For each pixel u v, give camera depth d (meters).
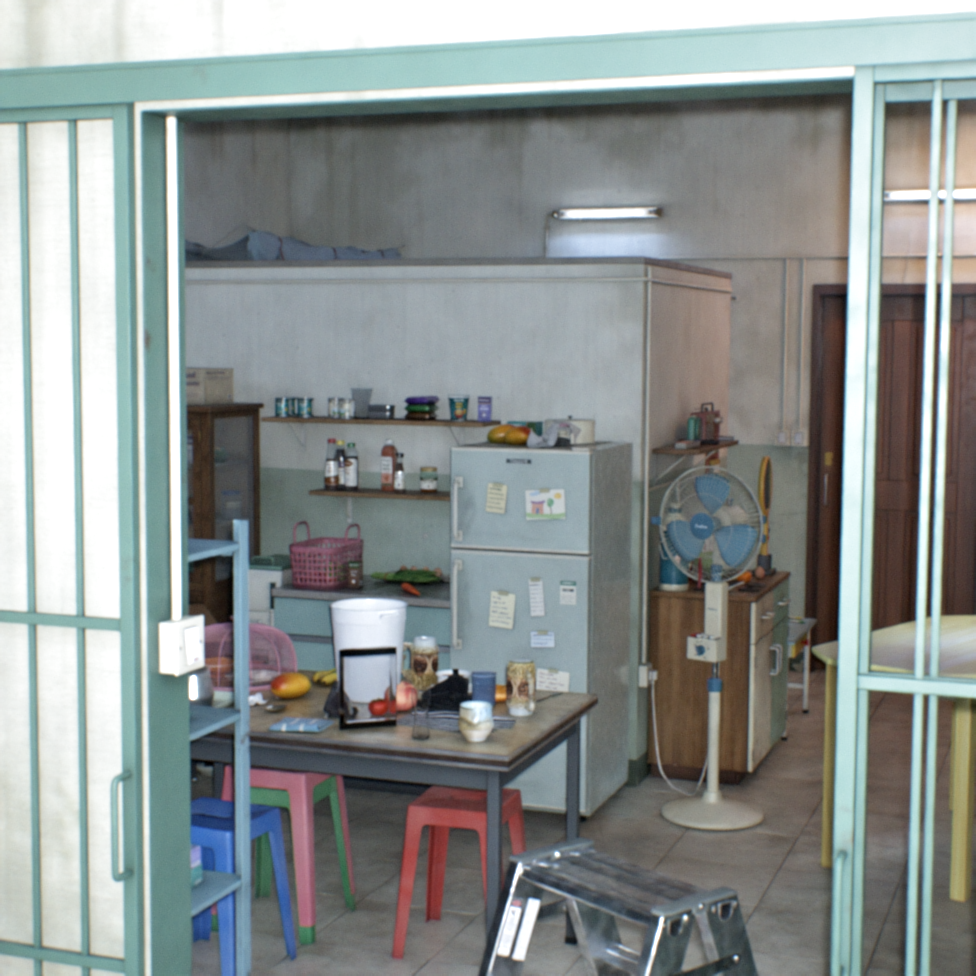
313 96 2.464
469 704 4.378
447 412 6.838
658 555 6.898
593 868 3.284
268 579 6.719
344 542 6.644
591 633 6.085
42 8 2.613
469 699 4.700
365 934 5.012
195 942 4.938
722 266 9.003
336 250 8.758
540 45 2.278
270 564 6.765
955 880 5.350
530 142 9.322
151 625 2.646
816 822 6.210
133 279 2.558
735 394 9.037
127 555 2.589
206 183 8.942
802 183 8.817
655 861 5.732
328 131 9.747
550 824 6.161
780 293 8.906
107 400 2.632
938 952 4.897
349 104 2.461
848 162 8.725
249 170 9.386
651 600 6.767
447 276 6.789
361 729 4.455
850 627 2.206
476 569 6.157
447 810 4.769
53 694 2.714
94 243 2.616
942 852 5.856
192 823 4.612
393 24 2.410
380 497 6.740
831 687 5.613
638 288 6.514
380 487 6.972
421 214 9.587
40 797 2.740
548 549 6.052
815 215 8.808
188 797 2.776
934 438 8.775
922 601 2.178
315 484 7.077
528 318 6.682
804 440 8.893
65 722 2.711
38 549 2.701
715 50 2.196
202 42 2.520
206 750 4.529
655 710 6.800
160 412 2.647
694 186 9.020
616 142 9.150
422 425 6.650
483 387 6.774
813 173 8.793
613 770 6.436
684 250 9.068
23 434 2.692
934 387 8.754
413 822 4.800
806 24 2.152
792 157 8.824
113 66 2.514
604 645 6.249
